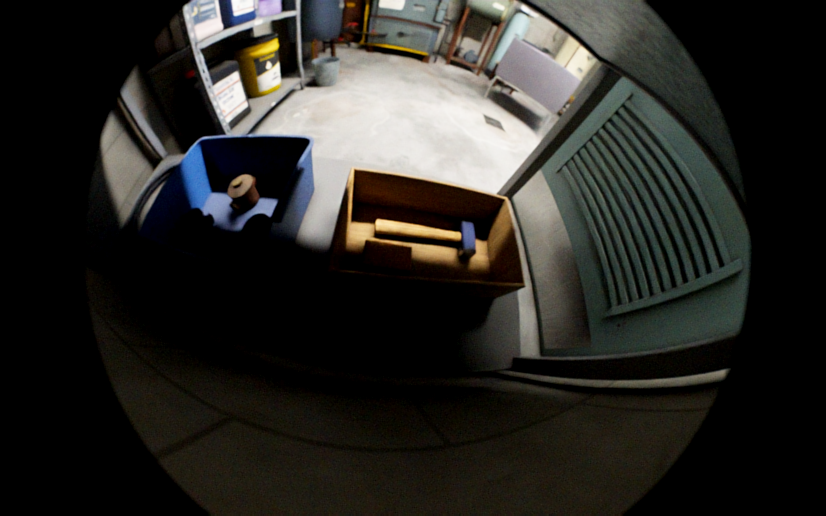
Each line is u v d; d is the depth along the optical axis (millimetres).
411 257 445
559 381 316
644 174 293
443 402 278
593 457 63
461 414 222
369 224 484
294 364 381
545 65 988
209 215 330
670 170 211
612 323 390
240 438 74
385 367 370
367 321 401
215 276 331
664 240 250
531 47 938
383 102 1103
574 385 262
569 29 157
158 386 55
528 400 245
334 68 980
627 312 347
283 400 178
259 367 270
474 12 1267
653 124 226
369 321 402
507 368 426
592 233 496
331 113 947
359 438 140
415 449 131
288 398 190
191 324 323
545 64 981
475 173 987
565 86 1015
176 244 284
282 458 75
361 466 95
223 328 296
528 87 1230
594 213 486
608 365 192
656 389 104
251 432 89
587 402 171
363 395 281
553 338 616
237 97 555
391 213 512
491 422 186
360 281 337
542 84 1130
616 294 395
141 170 278
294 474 64
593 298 477
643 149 279
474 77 1934
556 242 663
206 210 374
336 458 98
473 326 452
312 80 1106
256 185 418
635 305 321
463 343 429
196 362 153
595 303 466
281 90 832
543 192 731
